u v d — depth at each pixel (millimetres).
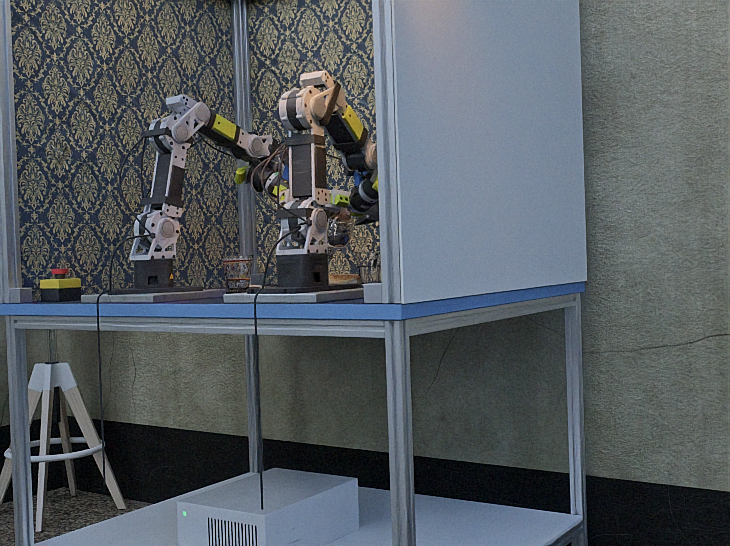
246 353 2987
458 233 1796
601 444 2489
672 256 2362
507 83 2002
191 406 3379
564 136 2282
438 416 2778
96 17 2513
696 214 2324
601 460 2490
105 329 2054
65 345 3784
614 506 2473
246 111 2971
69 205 2426
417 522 2375
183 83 2790
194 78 2830
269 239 2973
